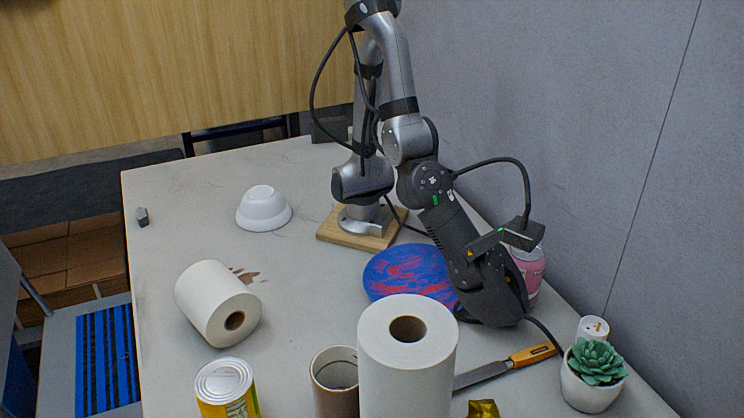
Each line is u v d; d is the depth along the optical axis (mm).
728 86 624
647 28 707
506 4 966
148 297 991
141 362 871
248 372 729
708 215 685
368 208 1094
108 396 1161
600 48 789
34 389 1514
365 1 812
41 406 1143
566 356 787
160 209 1218
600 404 760
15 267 1246
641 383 825
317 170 1345
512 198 1084
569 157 903
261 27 1367
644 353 841
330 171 1340
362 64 910
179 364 867
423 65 1308
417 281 1008
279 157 1400
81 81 1274
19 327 1662
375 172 1059
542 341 896
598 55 795
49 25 1191
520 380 834
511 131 1037
